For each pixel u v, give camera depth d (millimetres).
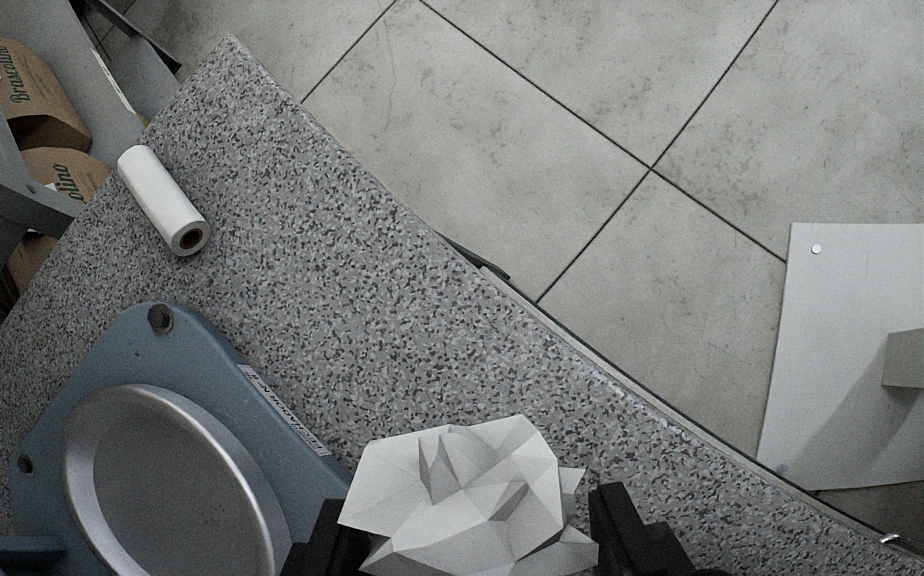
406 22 1526
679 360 1090
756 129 1268
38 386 362
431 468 100
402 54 1490
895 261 1073
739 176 1232
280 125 437
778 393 1009
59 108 844
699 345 1096
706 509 278
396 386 343
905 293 1039
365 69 1490
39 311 395
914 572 218
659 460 299
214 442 299
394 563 88
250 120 442
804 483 907
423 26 1513
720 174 1242
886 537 297
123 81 1397
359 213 398
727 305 1121
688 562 89
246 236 403
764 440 969
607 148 1310
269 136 434
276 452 310
